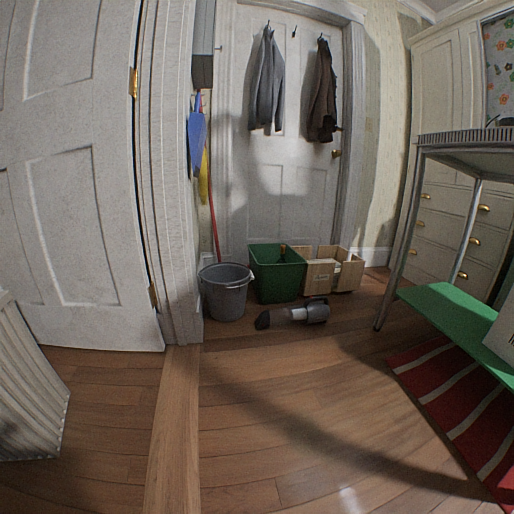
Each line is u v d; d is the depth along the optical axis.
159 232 0.609
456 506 0.183
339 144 1.314
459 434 0.355
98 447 0.367
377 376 0.647
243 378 0.673
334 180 1.422
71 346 0.682
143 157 0.518
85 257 0.565
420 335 0.832
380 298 1.187
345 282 1.190
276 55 0.897
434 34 0.660
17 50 0.222
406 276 1.459
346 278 1.179
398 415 0.484
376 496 0.281
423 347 0.748
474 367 0.574
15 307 0.346
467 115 0.722
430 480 0.273
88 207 0.508
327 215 1.527
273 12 0.830
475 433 0.335
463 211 0.919
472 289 0.888
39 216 0.476
